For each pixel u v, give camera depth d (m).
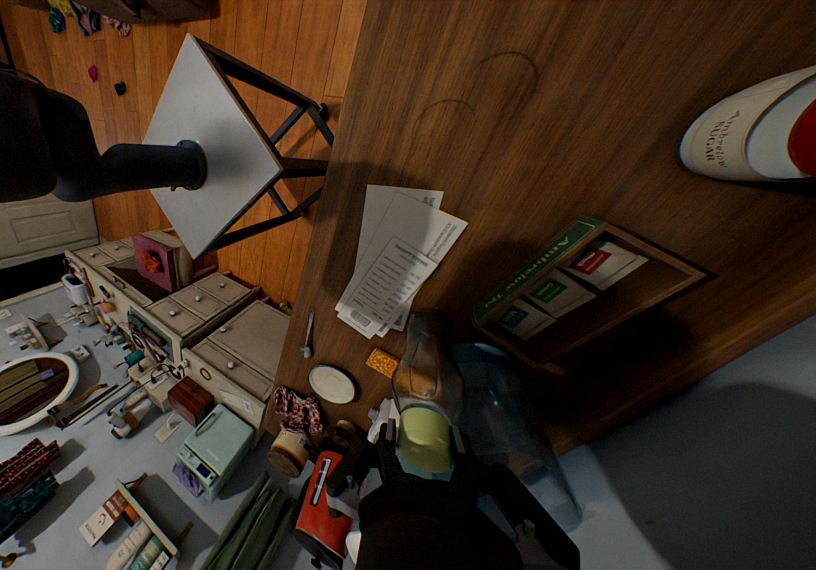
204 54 0.469
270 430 0.795
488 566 0.087
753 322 0.174
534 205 0.262
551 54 0.212
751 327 0.175
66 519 0.849
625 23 0.183
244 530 0.841
